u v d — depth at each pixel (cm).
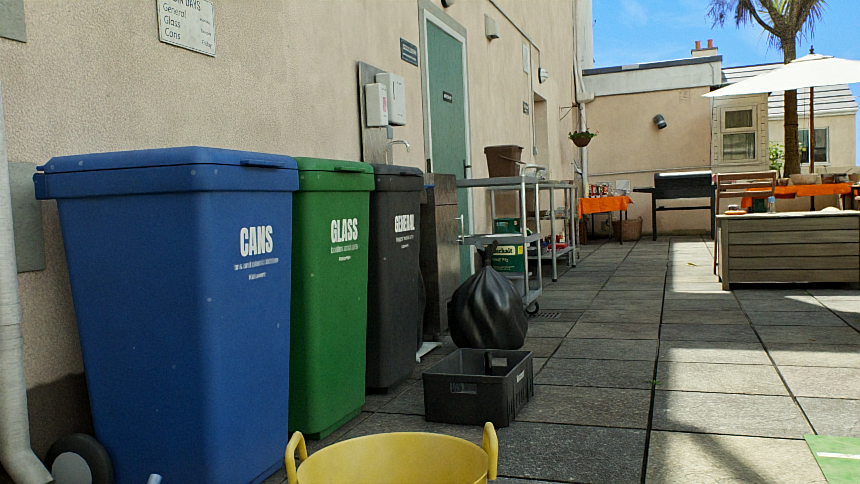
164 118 235.2
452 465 139.0
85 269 173.9
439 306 370.9
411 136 455.5
